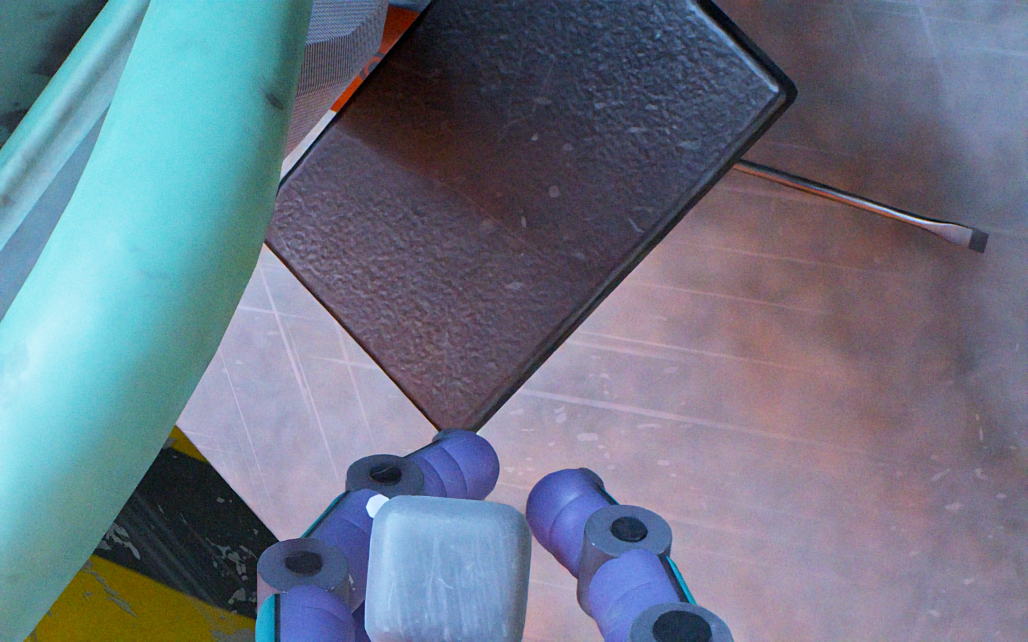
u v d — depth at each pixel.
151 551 0.792
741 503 0.404
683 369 0.402
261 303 0.446
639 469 0.413
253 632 0.799
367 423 0.442
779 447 0.396
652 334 0.403
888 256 0.373
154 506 0.813
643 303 0.402
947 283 0.369
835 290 0.381
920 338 0.375
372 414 0.441
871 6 0.360
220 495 0.846
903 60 0.360
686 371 0.401
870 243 0.374
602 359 0.410
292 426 0.452
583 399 0.415
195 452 0.856
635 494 0.415
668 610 0.261
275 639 0.250
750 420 0.398
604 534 0.275
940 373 0.375
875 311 0.378
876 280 0.376
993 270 0.363
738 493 0.403
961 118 0.358
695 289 0.395
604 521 0.277
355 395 0.441
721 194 0.387
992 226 0.361
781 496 0.399
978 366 0.370
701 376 0.400
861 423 0.386
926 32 0.356
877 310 0.378
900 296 0.374
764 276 0.387
